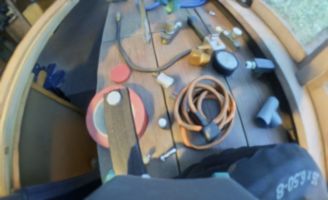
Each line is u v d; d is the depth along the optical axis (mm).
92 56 1448
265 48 249
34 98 360
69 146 573
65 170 483
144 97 263
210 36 279
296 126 177
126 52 314
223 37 324
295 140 187
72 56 1476
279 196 60
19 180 173
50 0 1355
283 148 98
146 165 209
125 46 324
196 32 328
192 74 284
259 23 284
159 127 238
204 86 227
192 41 329
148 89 270
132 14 394
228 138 226
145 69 278
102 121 226
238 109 250
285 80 205
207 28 280
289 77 202
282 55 231
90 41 1577
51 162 400
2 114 182
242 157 115
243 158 105
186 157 215
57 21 408
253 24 277
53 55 1529
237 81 278
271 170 79
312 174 57
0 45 1433
